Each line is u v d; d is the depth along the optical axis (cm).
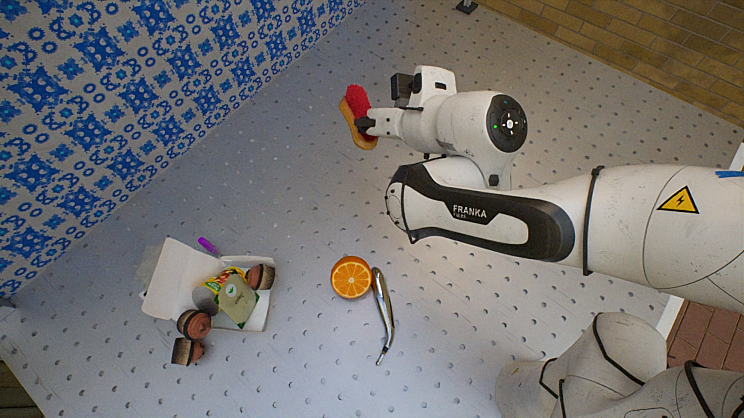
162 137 103.8
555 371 62.0
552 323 89.9
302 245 99.7
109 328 91.1
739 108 182.7
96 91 83.4
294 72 127.0
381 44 132.8
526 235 35.5
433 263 96.9
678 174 30.0
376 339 89.0
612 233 31.6
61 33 72.4
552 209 33.6
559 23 207.2
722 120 115.3
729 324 173.0
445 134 49.9
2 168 77.3
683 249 27.6
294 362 87.1
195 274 86.9
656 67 192.6
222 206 105.4
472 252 98.0
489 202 37.9
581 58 127.6
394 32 134.7
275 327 90.6
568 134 113.9
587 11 193.7
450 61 128.0
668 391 40.4
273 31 114.1
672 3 168.9
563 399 52.6
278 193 106.7
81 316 92.5
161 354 88.3
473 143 46.7
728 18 160.6
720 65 174.7
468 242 41.7
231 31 102.3
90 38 76.8
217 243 100.3
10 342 90.1
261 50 114.5
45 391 85.3
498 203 37.1
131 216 104.3
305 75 126.3
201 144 114.6
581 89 121.6
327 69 127.3
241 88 116.7
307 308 92.4
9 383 125.9
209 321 82.4
